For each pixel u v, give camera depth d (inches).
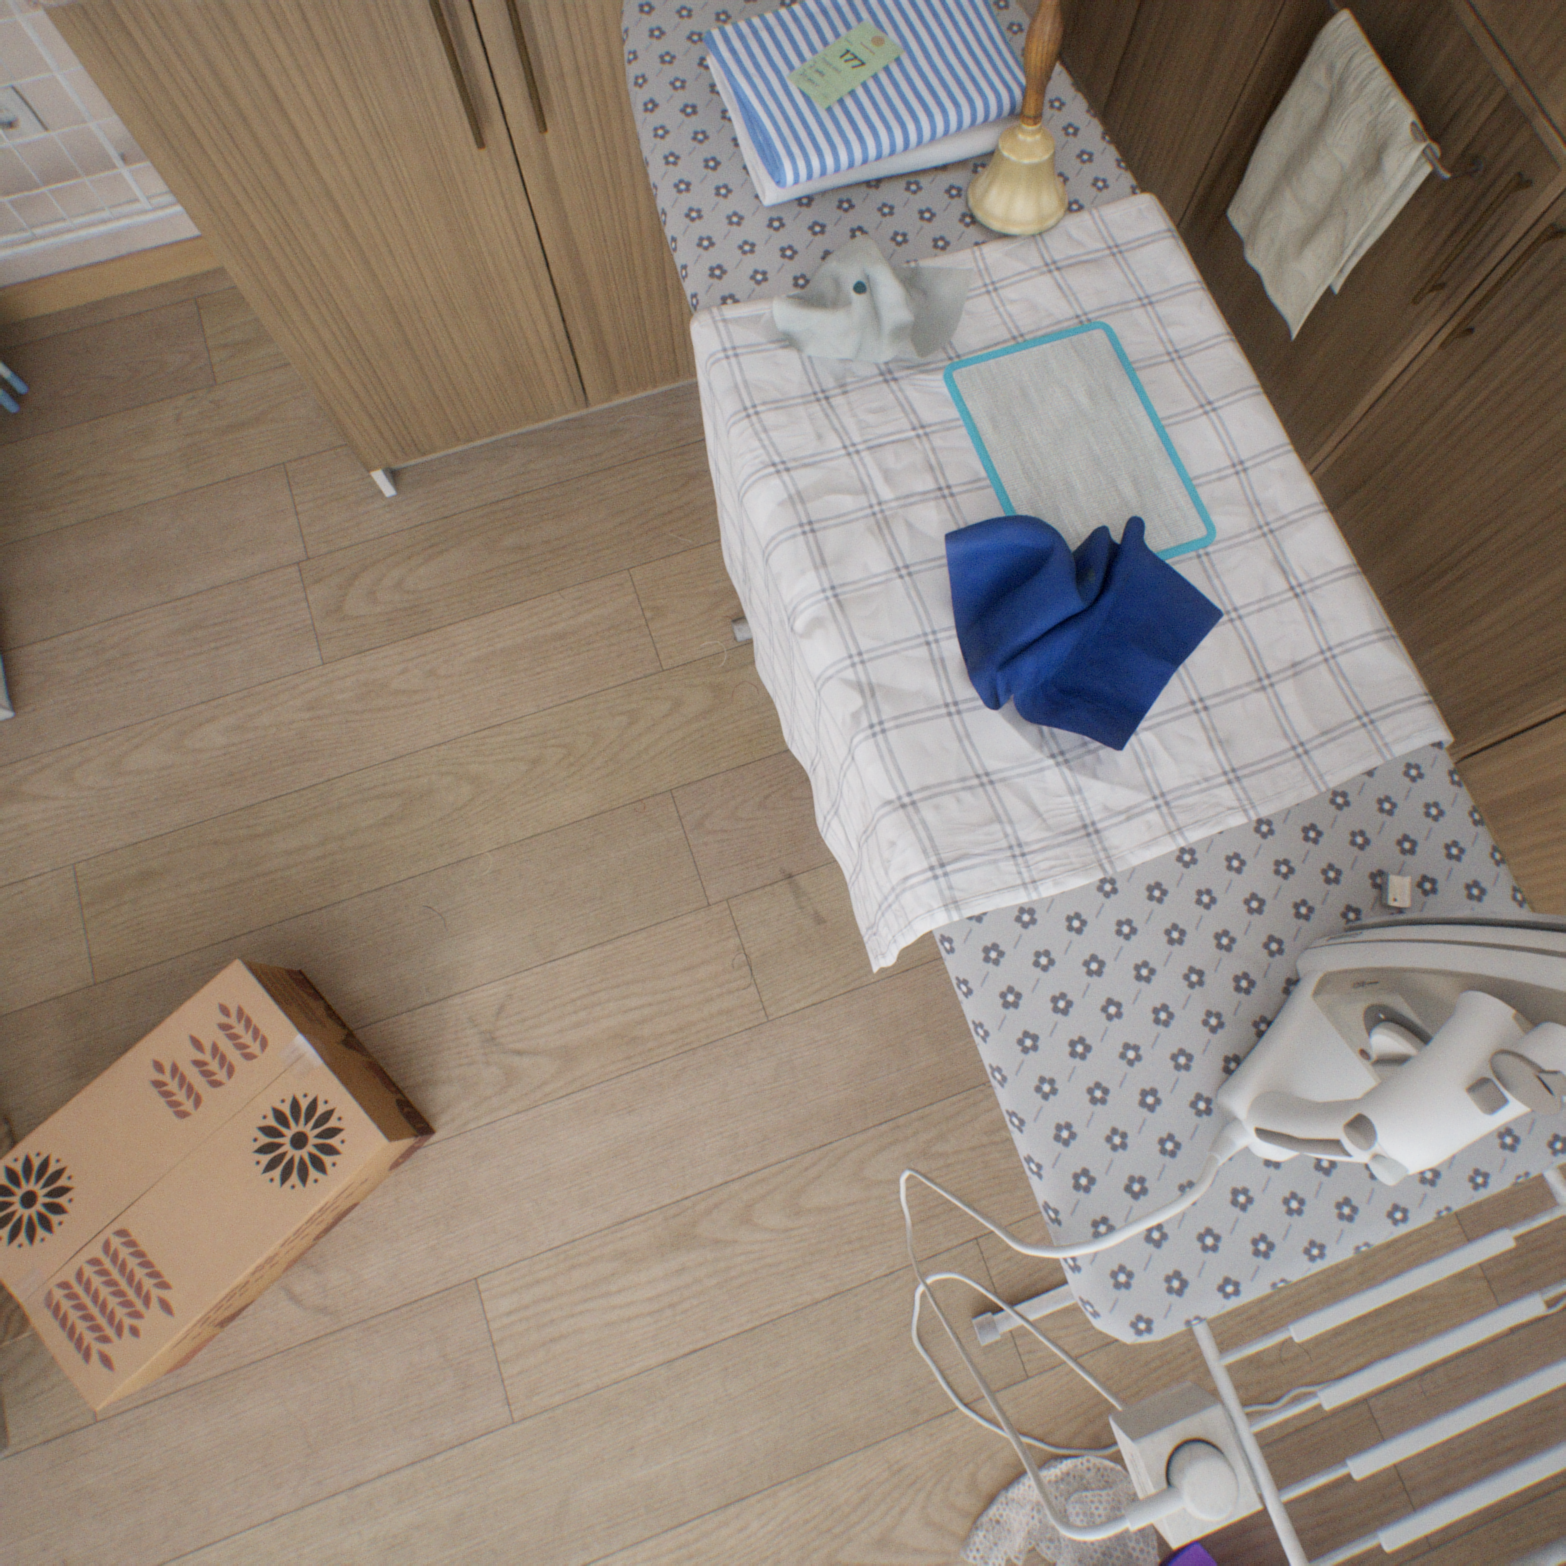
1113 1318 25.08
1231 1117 26.02
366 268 50.83
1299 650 29.88
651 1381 55.48
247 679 65.46
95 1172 50.52
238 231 46.56
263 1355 55.27
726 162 34.08
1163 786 28.64
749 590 37.89
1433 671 60.94
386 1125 53.06
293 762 64.10
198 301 72.90
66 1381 54.66
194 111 41.07
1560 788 54.64
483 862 62.77
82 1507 53.15
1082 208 33.99
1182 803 28.52
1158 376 32.25
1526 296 47.29
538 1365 55.53
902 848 28.02
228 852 62.49
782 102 32.37
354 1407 54.73
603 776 64.42
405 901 62.01
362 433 61.51
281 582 67.30
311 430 70.36
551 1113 59.03
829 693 29.62
